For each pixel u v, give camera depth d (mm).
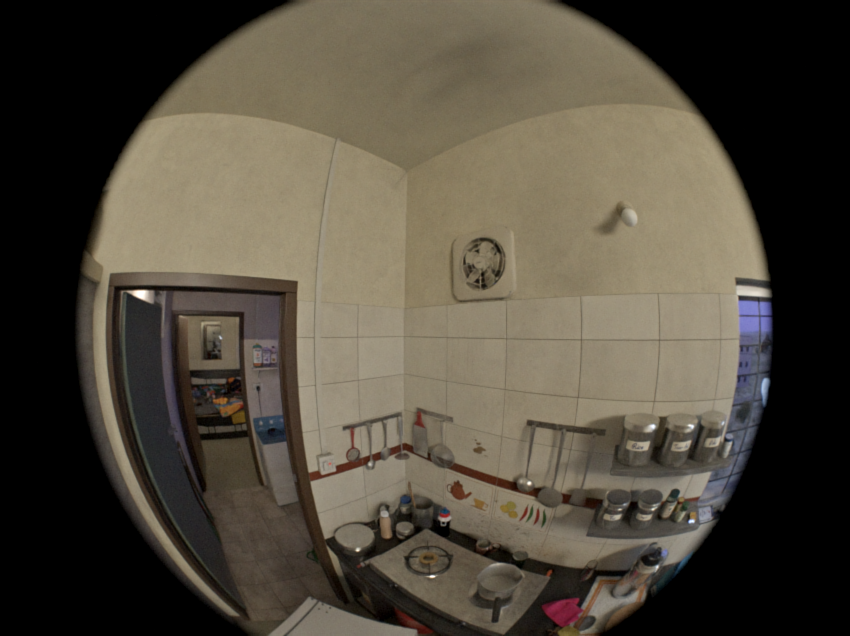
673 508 326
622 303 665
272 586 835
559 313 829
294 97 651
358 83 660
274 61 376
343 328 1119
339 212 1094
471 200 1096
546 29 248
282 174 863
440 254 1226
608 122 577
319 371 1015
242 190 741
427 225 1288
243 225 771
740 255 229
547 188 839
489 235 1005
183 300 1791
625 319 658
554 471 798
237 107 553
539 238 881
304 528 1764
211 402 3660
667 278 539
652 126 414
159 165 370
